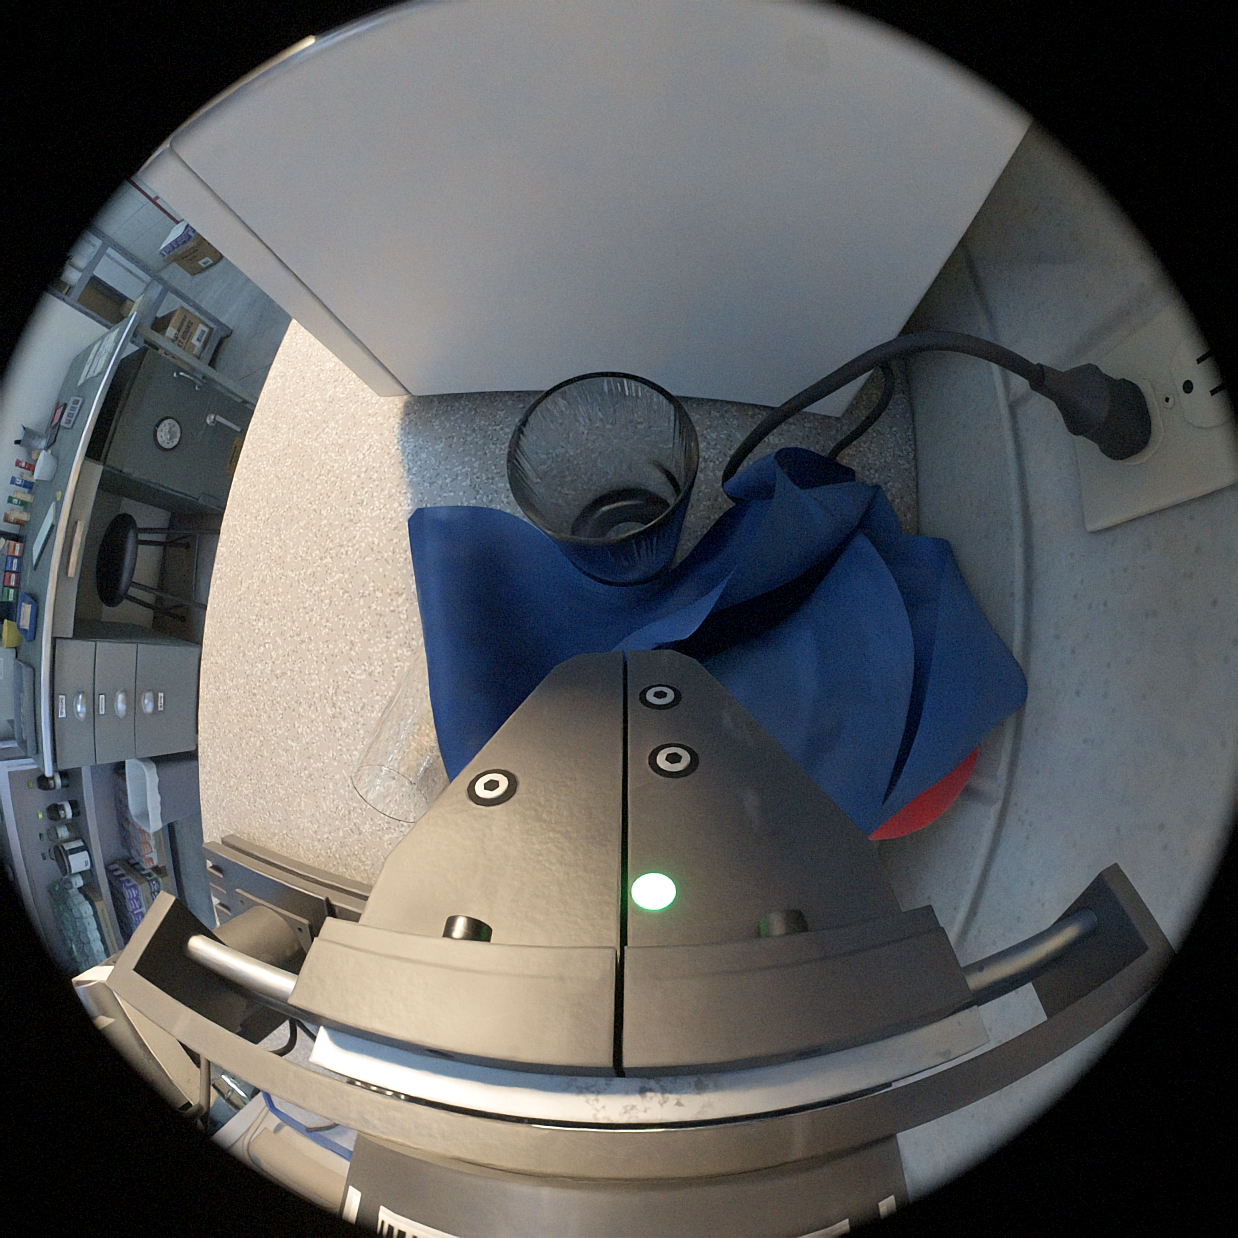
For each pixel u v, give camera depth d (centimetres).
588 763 7.3
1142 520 9.1
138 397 83.4
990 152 6.3
